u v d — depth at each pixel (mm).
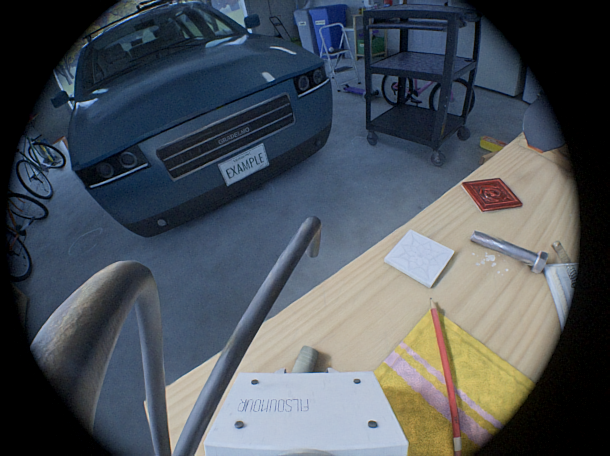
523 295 279
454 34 1236
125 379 1180
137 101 1353
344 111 2893
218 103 1306
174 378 1154
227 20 2253
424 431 210
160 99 1338
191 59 1638
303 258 1520
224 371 57
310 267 1465
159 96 1355
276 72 1439
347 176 2006
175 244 1829
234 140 1407
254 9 5142
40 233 2406
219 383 57
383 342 282
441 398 226
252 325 62
